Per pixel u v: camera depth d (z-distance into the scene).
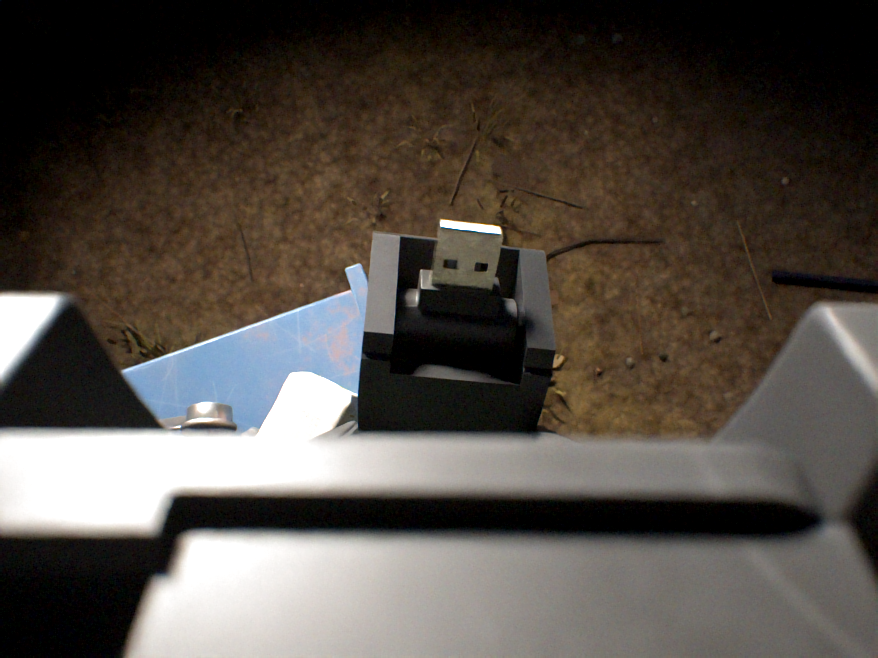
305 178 1.179
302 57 1.211
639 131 1.190
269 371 0.445
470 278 0.135
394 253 0.139
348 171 1.181
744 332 1.139
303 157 1.185
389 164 1.183
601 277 1.153
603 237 1.163
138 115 1.196
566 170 1.180
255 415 0.441
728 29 1.219
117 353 1.135
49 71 1.208
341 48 1.214
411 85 1.203
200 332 1.140
